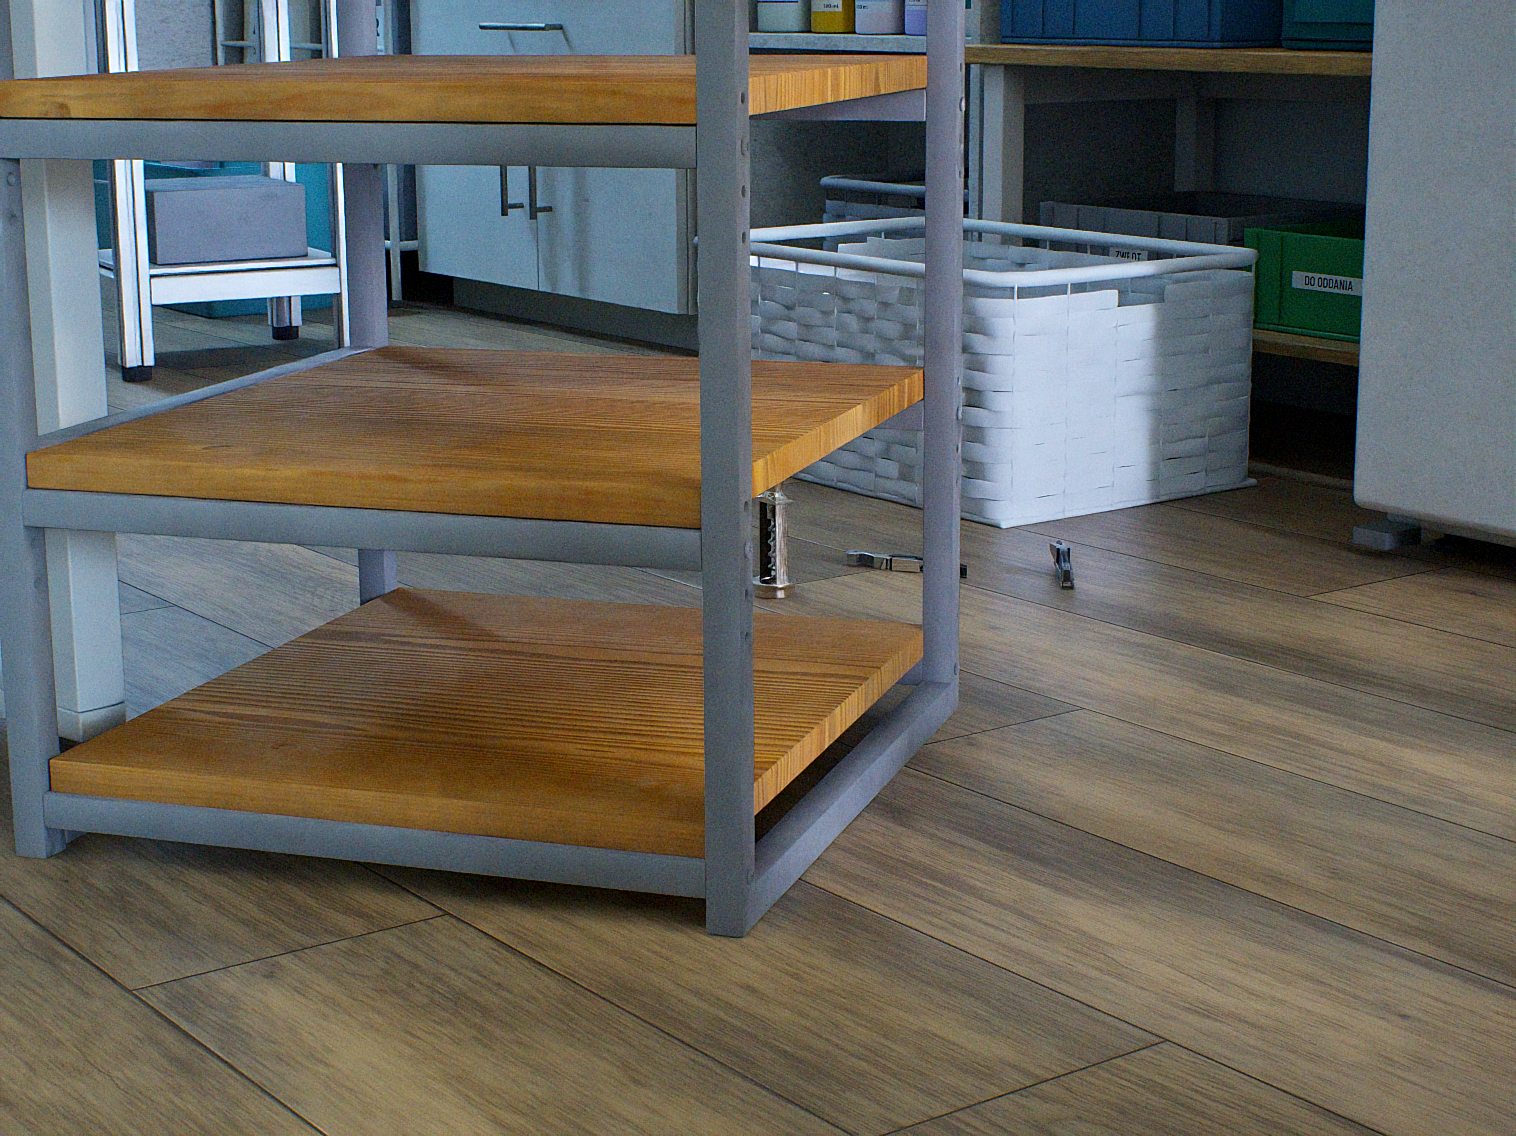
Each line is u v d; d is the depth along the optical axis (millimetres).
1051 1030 1351
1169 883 1569
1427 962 1440
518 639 1897
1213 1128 1235
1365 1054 1318
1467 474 2322
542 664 1828
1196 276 2812
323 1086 1289
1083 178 3312
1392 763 1804
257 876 1592
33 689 1600
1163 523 2597
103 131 1504
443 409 1718
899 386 1818
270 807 1570
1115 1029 1352
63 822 1614
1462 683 2005
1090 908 1528
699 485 1454
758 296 2846
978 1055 1321
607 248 3859
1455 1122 1239
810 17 3587
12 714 1609
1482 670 2042
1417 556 2443
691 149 1394
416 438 1610
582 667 1819
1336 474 2845
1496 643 2124
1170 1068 1303
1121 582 2347
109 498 1554
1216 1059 1314
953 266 1852
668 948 1469
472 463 1526
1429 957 1448
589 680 1785
